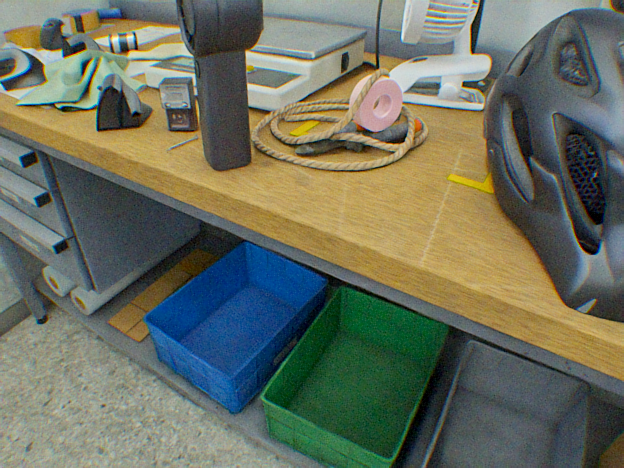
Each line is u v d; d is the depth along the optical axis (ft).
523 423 3.400
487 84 2.646
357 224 1.450
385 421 3.454
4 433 3.760
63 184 2.750
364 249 1.374
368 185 1.651
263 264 4.433
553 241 1.225
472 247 1.361
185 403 4.148
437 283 1.285
